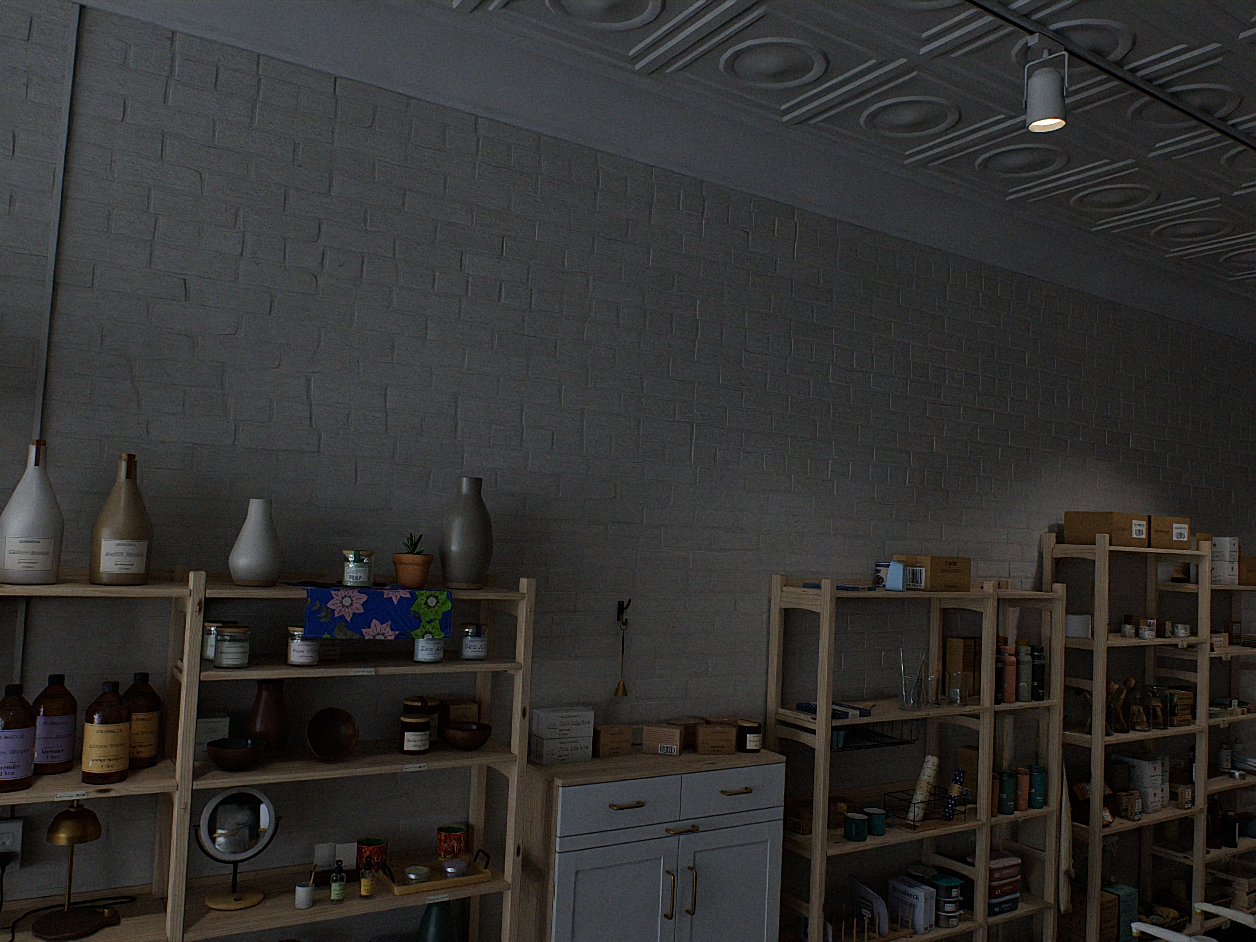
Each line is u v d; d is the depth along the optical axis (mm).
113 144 2433
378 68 2769
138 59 2467
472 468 2933
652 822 2858
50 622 2333
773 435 3565
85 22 2405
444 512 2880
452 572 2678
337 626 2385
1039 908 3833
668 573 3300
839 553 3726
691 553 3355
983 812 3681
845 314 3777
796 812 3430
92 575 2204
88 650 2374
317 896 2457
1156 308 4916
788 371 3611
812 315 3684
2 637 2279
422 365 2857
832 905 3659
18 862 2250
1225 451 5297
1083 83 2960
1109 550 4366
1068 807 3909
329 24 2667
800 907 3286
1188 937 1403
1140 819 4263
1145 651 4801
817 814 3240
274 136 2645
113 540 2197
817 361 3693
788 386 3610
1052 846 3903
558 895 2686
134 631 2430
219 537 2544
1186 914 4615
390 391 2802
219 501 2549
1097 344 4672
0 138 2301
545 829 2760
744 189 3500
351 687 2719
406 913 2783
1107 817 4139
